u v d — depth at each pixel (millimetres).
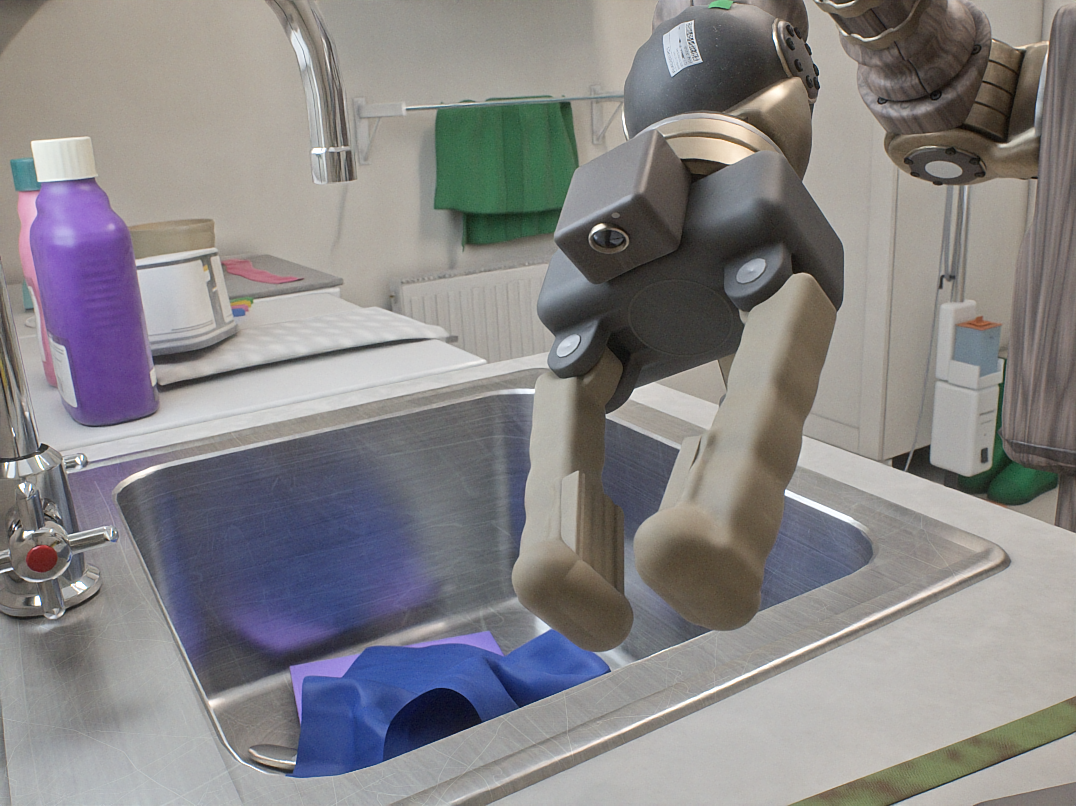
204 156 2074
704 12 345
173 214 2069
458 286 2360
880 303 2507
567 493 254
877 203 2450
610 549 251
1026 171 762
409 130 2298
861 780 353
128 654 460
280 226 2195
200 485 730
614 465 770
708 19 340
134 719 409
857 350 2616
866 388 2607
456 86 2332
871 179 2451
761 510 219
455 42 2304
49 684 438
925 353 2619
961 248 2381
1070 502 775
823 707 397
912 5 662
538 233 2484
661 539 209
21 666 454
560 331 306
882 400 2574
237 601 763
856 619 453
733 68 333
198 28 2006
